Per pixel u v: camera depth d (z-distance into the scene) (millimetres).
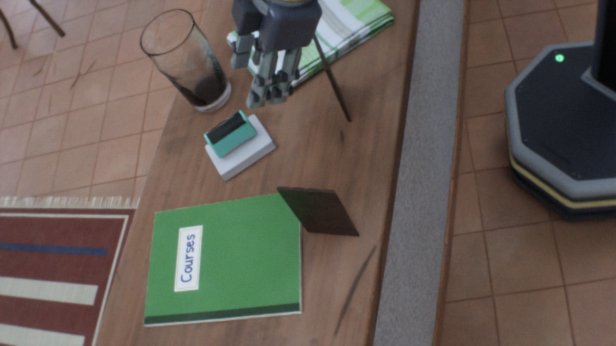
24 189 2422
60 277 2141
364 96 881
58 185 2369
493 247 1726
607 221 1654
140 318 815
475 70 2036
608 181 1446
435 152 1483
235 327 768
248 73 972
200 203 877
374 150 832
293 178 850
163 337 791
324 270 770
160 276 829
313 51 926
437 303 1604
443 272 1639
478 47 2078
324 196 692
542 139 1556
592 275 1596
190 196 889
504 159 1847
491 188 1815
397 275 1106
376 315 754
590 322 1539
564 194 1542
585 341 1520
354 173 825
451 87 1750
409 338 1247
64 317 2051
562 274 1627
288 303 754
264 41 625
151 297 817
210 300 788
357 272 755
